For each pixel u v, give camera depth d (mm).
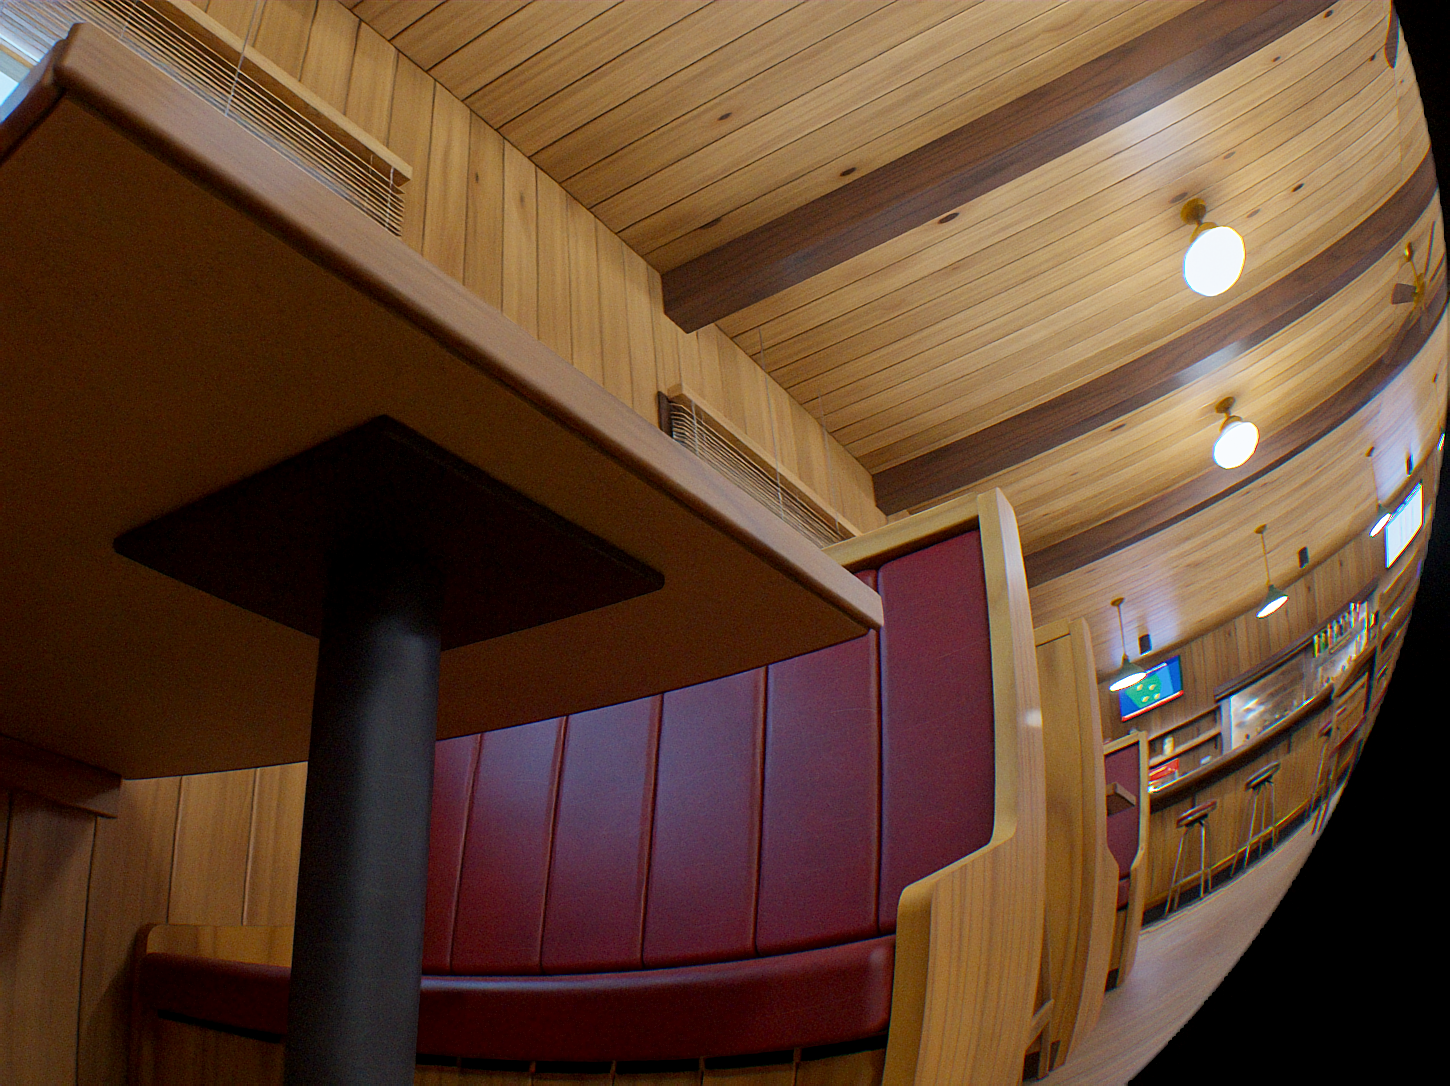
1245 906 1688
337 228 457
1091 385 3846
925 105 2806
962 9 2506
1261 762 4251
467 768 1710
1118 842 2622
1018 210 3106
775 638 796
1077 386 3899
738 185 3153
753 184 3143
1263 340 3272
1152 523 4688
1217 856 4141
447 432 560
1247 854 3483
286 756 1180
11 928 1193
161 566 702
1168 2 2295
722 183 3152
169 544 671
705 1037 714
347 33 2676
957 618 1238
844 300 3557
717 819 1319
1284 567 5896
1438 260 2635
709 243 3374
